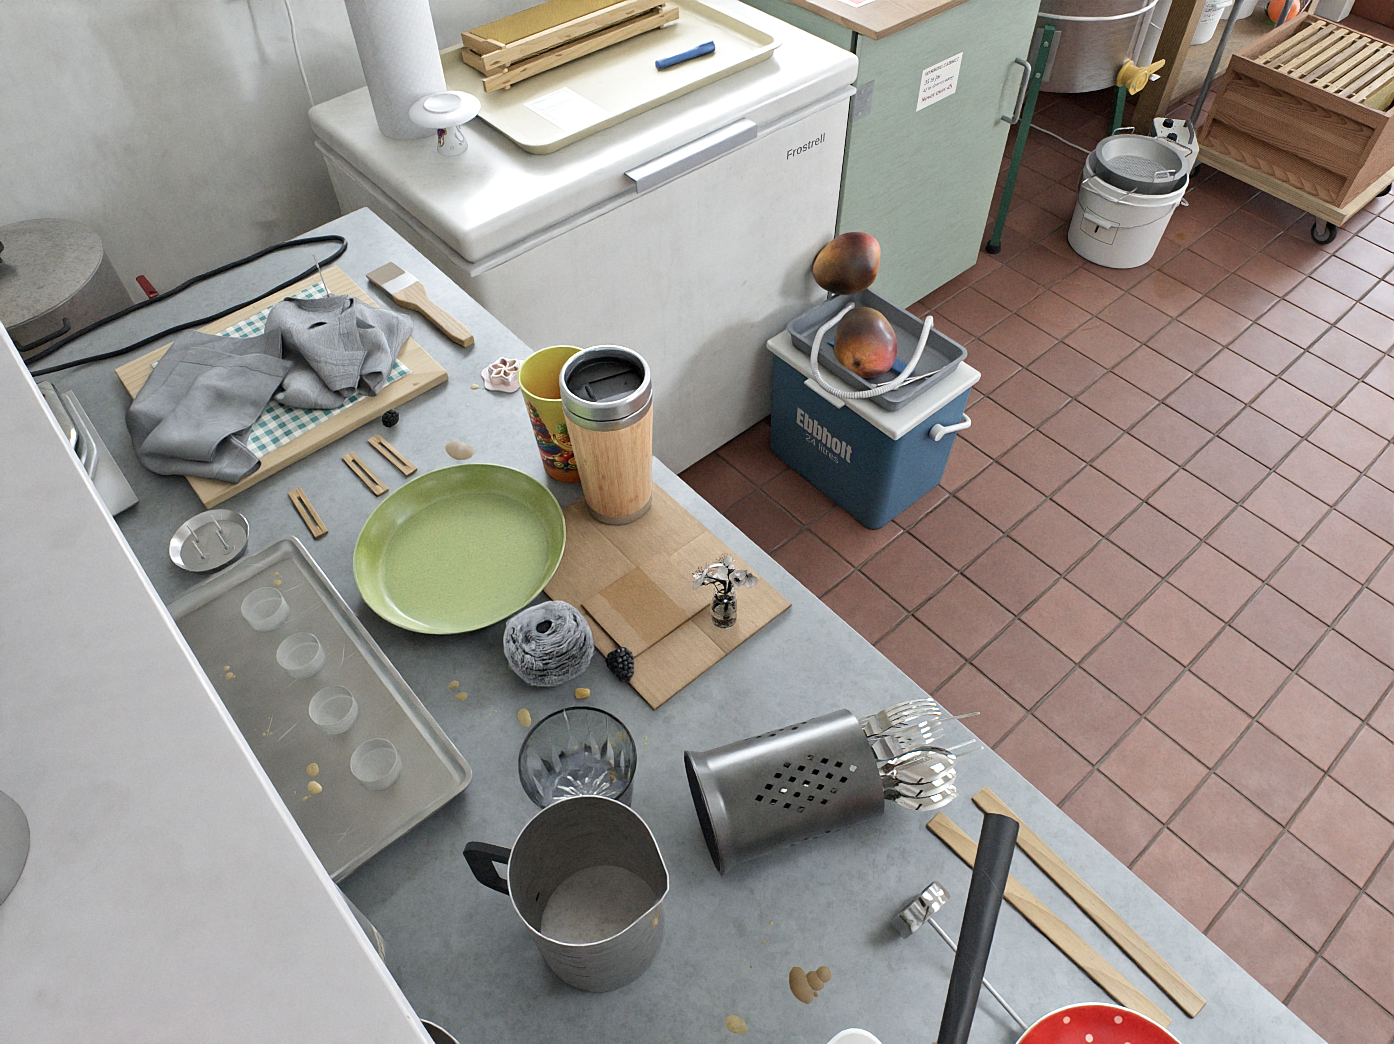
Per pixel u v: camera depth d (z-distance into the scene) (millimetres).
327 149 1657
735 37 1748
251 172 1747
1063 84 2415
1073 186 2944
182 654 416
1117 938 708
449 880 749
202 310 1200
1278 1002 679
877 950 711
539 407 917
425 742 819
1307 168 2660
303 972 333
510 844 766
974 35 1971
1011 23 2033
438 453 1036
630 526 964
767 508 2149
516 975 704
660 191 1587
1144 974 695
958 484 2184
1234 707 1819
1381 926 1555
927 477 2102
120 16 1452
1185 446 2249
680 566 932
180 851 360
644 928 625
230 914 345
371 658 869
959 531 2099
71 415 1033
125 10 1452
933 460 2061
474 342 1150
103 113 1519
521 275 1495
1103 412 2323
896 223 2212
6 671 411
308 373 1074
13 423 509
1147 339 2495
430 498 982
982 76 2082
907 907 689
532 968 707
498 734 827
